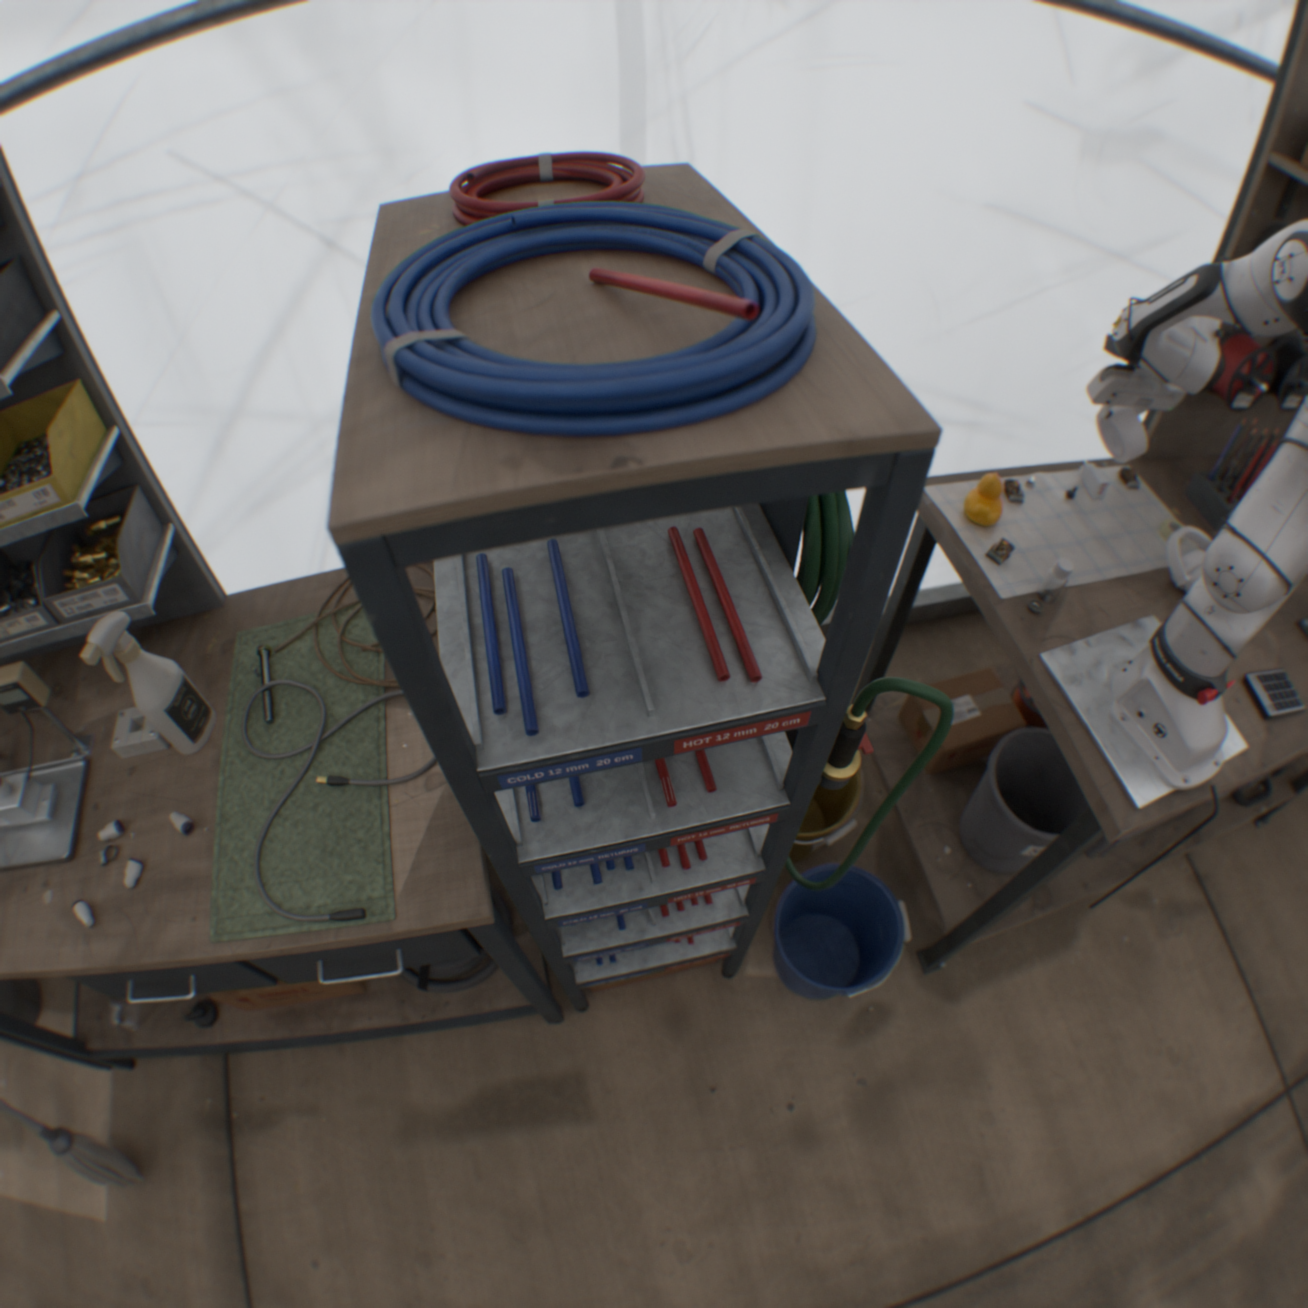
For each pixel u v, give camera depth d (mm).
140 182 840
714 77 948
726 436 421
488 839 741
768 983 1606
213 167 869
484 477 405
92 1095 1385
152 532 930
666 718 656
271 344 1147
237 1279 1161
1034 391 1617
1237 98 971
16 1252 1089
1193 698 833
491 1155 1382
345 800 916
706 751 886
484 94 903
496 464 411
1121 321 878
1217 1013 1433
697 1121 1424
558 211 569
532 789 849
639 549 781
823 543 749
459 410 431
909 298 1355
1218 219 1231
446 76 865
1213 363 822
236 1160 1335
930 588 2176
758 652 697
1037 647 1039
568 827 832
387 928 819
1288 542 604
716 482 430
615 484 412
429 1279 1206
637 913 1205
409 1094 1459
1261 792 1552
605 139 1005
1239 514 657
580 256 590
